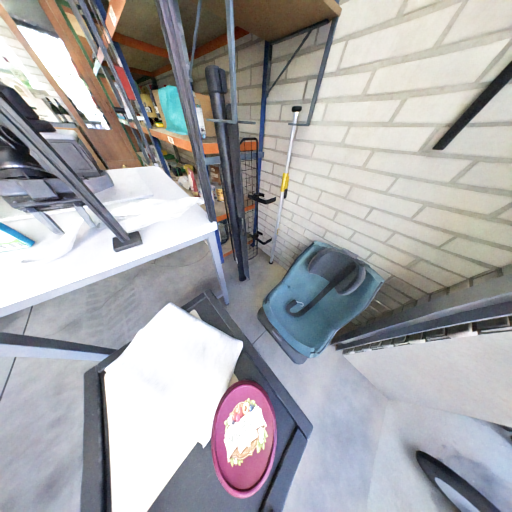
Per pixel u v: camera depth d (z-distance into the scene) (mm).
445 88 364
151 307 957
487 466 583
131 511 230
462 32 329
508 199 367
